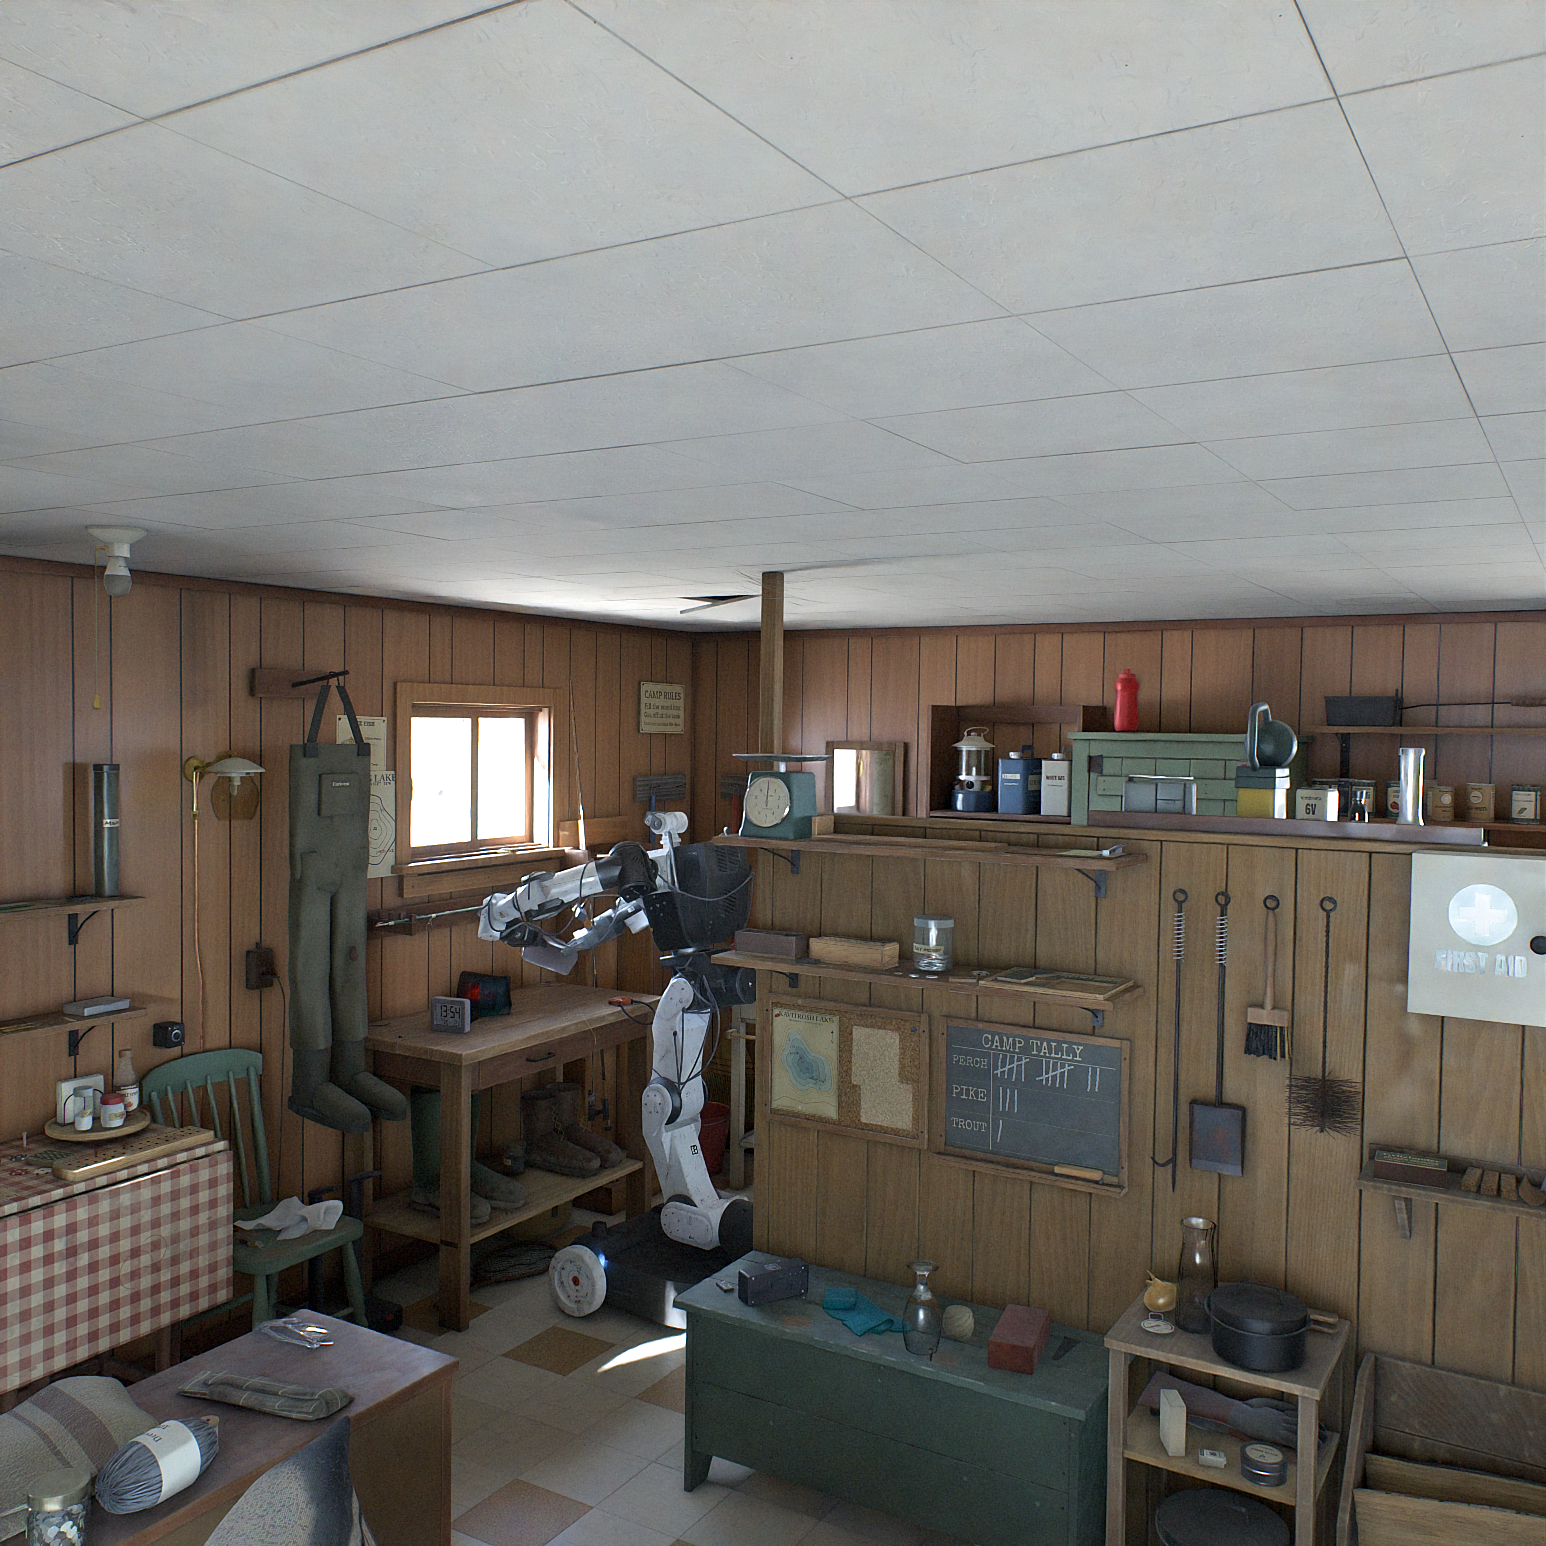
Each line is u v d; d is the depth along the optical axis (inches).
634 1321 163.27
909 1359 115.16
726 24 29.58
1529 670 168.62
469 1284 160.75
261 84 32.73
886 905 130.12
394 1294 170.12
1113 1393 106.49
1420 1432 107.09
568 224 41.49
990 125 34.34
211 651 151.20
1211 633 187.53
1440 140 34.95
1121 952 118.85
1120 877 118.71
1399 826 108.97
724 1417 125.41
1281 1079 112.49
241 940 155.72
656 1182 206.67
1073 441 72.06
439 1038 163.97
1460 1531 96.46
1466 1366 106.26
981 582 143.22
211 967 152.51
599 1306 163.75
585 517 101.11
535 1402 143.75
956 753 205.32
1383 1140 108.73
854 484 85.81
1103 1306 120.55
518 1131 196.59
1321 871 110.46
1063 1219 122.15
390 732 173.59
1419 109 33.24
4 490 93.03
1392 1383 107.99
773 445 74.02
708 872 160.22
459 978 183.06
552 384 61.17
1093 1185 118.30
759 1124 137.88
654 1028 166.70
